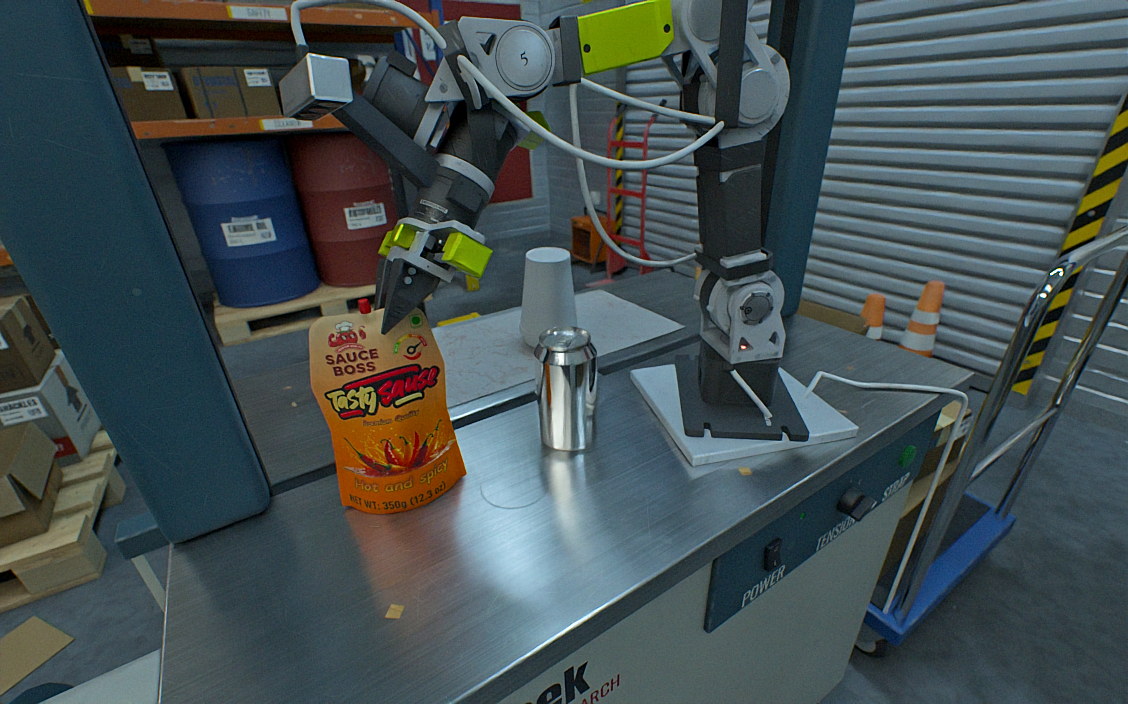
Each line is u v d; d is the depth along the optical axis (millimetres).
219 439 430
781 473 505
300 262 3014
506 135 426
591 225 3578
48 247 330
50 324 347
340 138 2825
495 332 838
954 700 1047
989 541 1203
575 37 382
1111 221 1653
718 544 442
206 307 3375
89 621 1288
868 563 794
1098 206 1634
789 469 509
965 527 1240
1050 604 1231
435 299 3349
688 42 400
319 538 450
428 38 3605
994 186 1873
